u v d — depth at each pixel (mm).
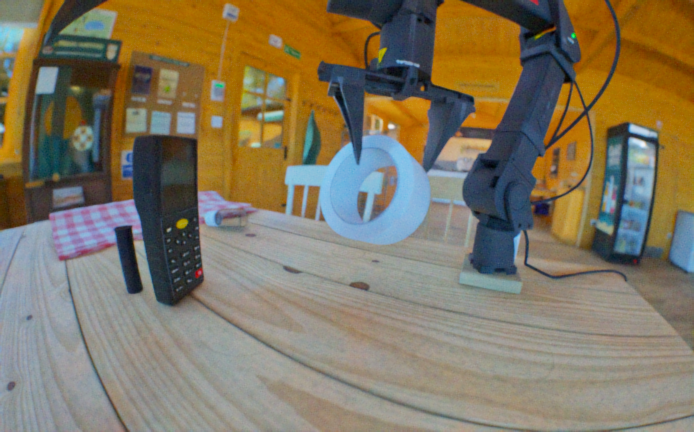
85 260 228
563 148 4228
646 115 2074
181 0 1253
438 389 139
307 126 3076
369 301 253
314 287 274
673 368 79
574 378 125
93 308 150
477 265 302
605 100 2405
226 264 307
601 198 2648
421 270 341
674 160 1890
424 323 217
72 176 743
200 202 603
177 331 164
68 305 135
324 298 253
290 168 1076
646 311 180
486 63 3136
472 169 300
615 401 87
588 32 1844
